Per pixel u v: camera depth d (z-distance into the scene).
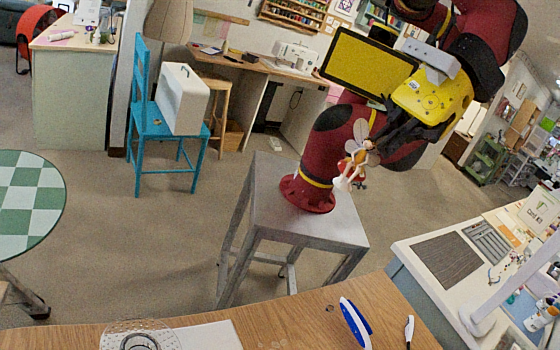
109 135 1.996
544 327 0.718
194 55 1.926
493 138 4.136
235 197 2.063
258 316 0.543
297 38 2.700
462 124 5.536
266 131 3.131
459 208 3.252
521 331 0.685
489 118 4.045
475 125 5.291
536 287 0.876
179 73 1.594
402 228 2.443
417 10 0.592
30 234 1.185
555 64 3.067
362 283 0.706
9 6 2.569
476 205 3.565
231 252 1.472
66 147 1.805
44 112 1.585
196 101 1.516
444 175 4.045
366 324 0.554
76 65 1.528
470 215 3.207
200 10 2.157
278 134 3.168
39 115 1.576
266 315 0.551
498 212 1.490
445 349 0.709
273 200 0.961
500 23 0.338
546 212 1.400
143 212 1.650
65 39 1.518
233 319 0.520
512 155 4.440
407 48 0.378
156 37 1.828
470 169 4.418
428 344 0.581
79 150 1.865
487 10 0.343
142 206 1.685
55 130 1.694
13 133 1.702
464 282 0.826
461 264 0.904
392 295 0.698
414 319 0.643
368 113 0.771
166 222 1.655
